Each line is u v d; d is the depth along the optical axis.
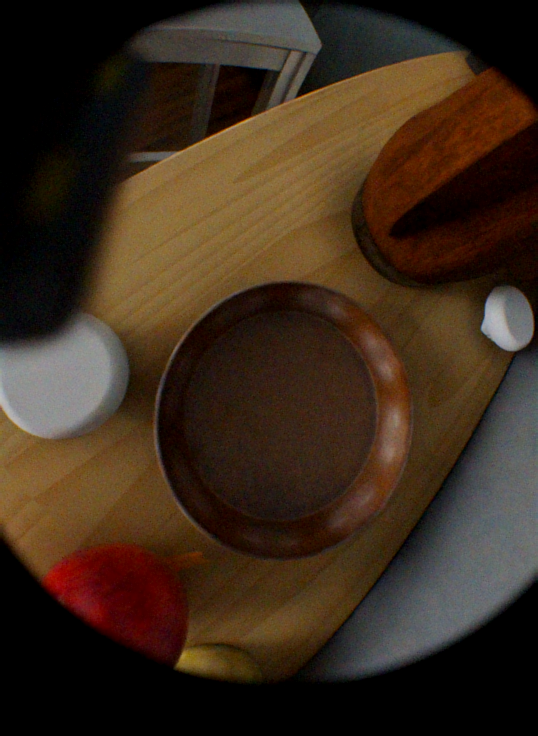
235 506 0.185
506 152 0.132
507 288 0.278
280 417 0.204
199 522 0.158
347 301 0.212
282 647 0.187
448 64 0.374
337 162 0.260
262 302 0.201
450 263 0.195
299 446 0.206
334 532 0.191
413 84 0.325
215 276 0.206
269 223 0.227
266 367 0.205
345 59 0.994
